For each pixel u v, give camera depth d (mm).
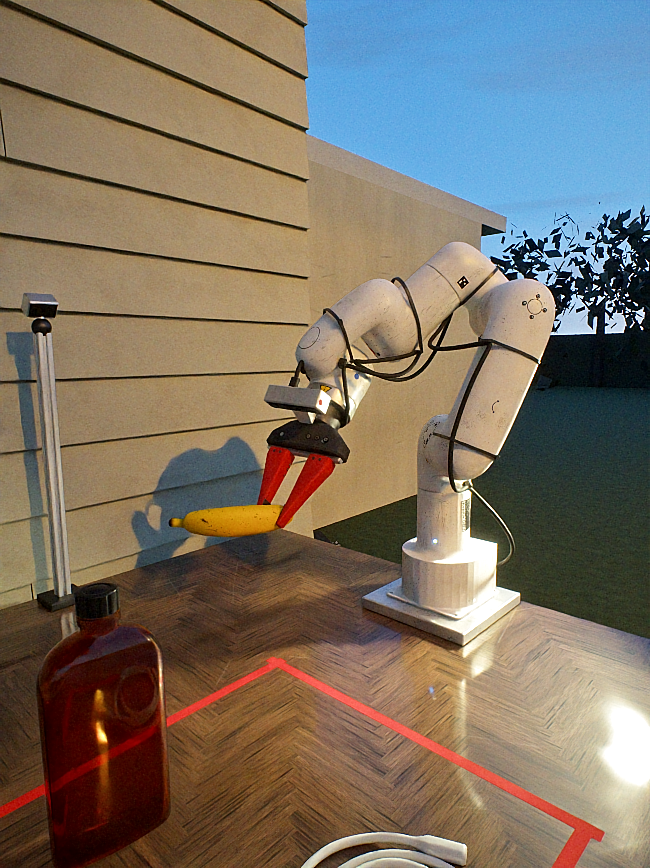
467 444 702
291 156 1316
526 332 685
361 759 545
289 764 539
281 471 763
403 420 4629
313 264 3671
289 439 770
